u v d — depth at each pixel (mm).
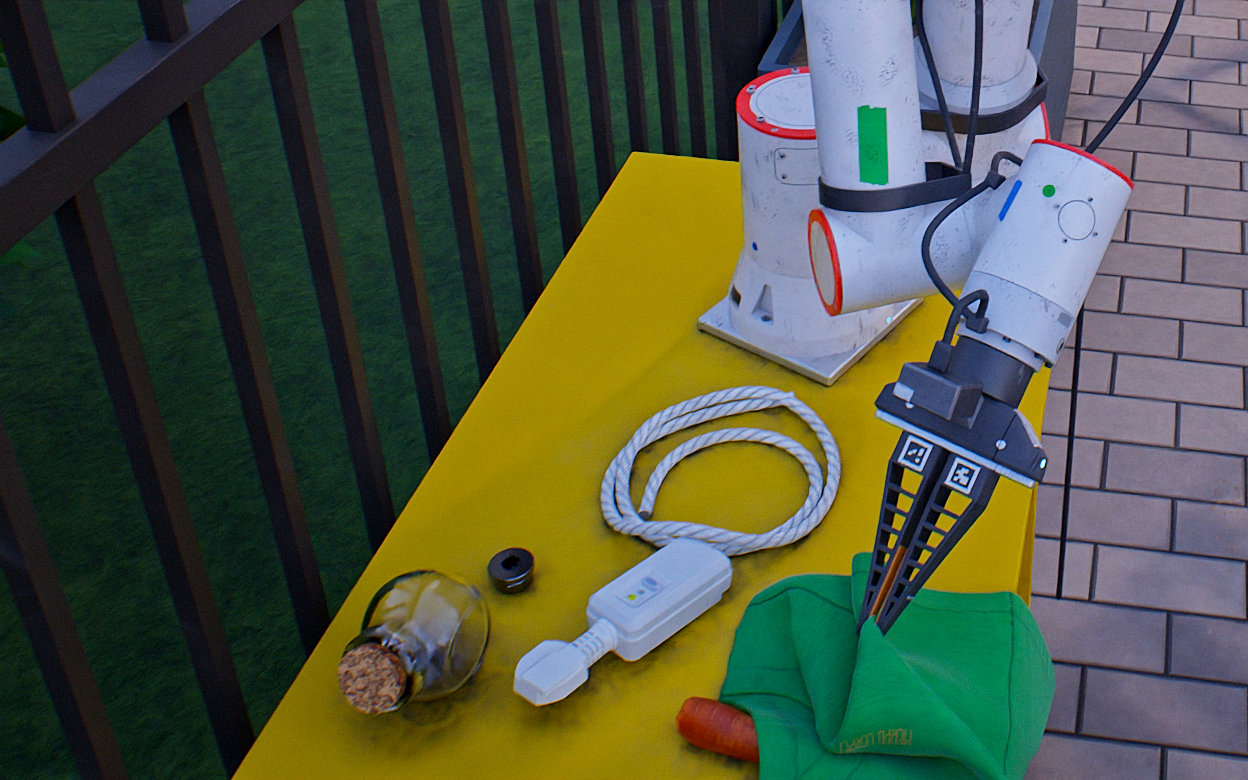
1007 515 1203
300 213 1105
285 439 1085
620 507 1183
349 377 1175
